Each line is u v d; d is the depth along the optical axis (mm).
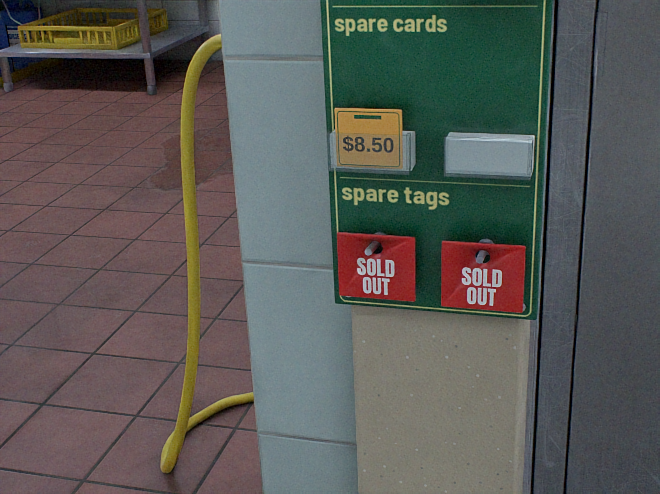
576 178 939
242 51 827
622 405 1023
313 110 831
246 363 1920
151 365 1930
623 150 913
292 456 993
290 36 810
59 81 4441
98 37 4139
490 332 782
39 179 3089
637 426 1028
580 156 929
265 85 834
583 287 981
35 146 3448
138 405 1791
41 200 2897
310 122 836
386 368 823
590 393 1028
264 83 833
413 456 853
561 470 1079
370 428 853
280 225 886
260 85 835
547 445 1071
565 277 984
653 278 956
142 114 3805
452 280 732
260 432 992
